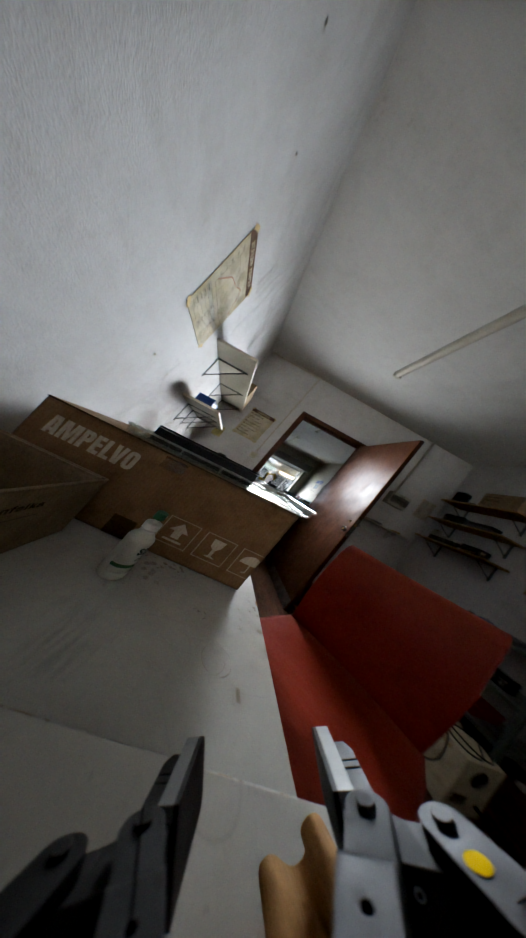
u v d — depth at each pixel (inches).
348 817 2.37
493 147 29.08
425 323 54.85
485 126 28.01
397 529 105.79
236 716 8.52
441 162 32.00
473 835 2.14
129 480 16.41
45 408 15.88
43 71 9.61
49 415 15.91
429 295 48.68
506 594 69.95
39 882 2.01
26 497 8.99
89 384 24.71
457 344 54.25
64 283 15.88
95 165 12.92
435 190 34.65
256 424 96.84
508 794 40.68
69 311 17.51
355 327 65.56
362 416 102.95
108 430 16.30
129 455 16.43
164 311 26.03
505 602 68.90
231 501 17.18
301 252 46.04
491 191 32.34
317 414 100.26
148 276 20.98
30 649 7.48
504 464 96.42
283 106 19.73
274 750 8.03
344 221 43.47
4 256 12.58
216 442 94.86
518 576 70.65
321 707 20.45
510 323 44.94
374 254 46.28
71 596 10.07
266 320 59.63
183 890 4.38
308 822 5.03
